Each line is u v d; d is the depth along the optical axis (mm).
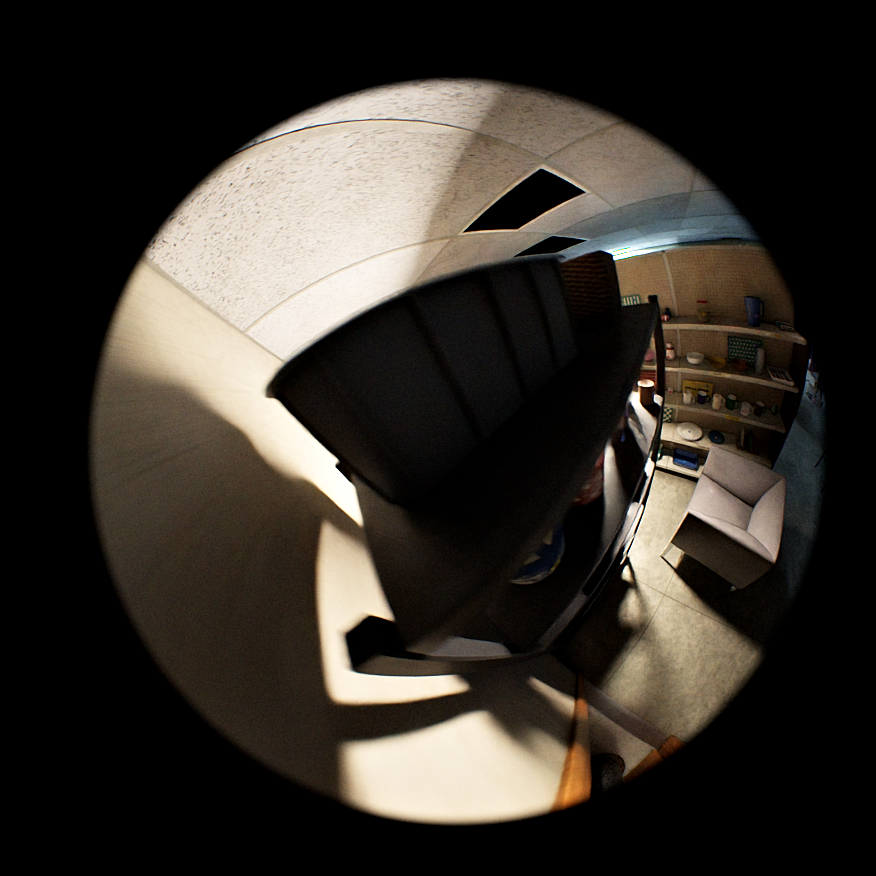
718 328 483
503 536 122
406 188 273
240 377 303
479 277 149
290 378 101
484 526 136
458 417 183
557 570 341
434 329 137
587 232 1095
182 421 101
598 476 370
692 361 796
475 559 118
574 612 460
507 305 176
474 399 187
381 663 75
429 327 135
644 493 602
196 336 153
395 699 109
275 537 177
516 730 125
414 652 89
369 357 126
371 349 125
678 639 509
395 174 205
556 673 533
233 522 126
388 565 146
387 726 71
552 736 119
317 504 350
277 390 111
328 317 889
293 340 820
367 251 522
